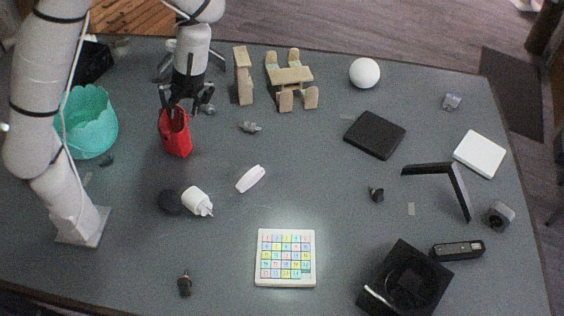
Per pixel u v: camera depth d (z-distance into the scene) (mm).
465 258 874
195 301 782
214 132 1092
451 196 998
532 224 953
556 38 2986
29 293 751
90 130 937
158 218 903
